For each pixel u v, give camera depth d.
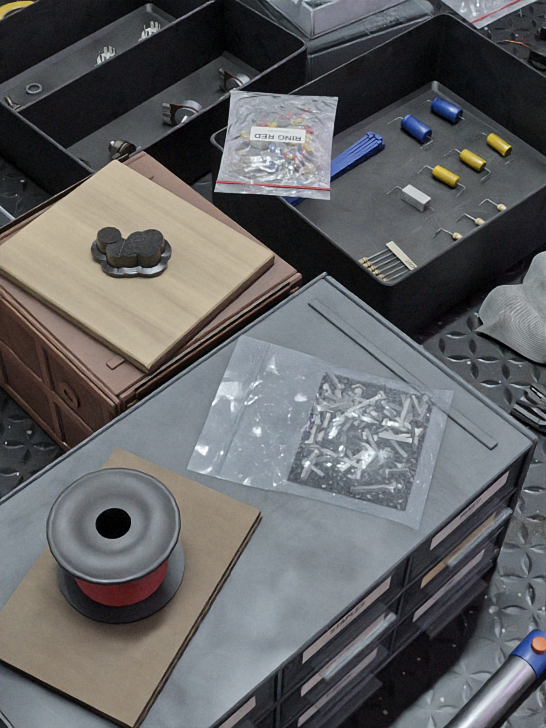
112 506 0.524
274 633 0.539
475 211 0.898
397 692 0.663
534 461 0.761
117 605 0.535
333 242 0.777
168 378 0.652
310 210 0.896
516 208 0.806
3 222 0.835
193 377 0.630
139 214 0.708
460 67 0.956
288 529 0.573
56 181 0.884
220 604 0.548
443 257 0.778
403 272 0.854
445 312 0.839
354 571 0.559
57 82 0.988
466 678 0.668
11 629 0.530
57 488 0.586
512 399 0.792
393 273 0.857
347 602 0.549
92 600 0.537
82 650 0.524
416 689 0.664
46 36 0.986
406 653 0.678
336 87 0.904
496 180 0.919
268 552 0.565
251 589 0.553
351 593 0.552
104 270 0.676
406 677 0.668
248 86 0.897
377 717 0.654
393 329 0.653
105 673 0.518
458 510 0.582
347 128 0.949
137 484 0.532
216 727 0.529
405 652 0.678
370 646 0.629
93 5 1.005
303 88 0.877
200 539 0.560
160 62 0.959
